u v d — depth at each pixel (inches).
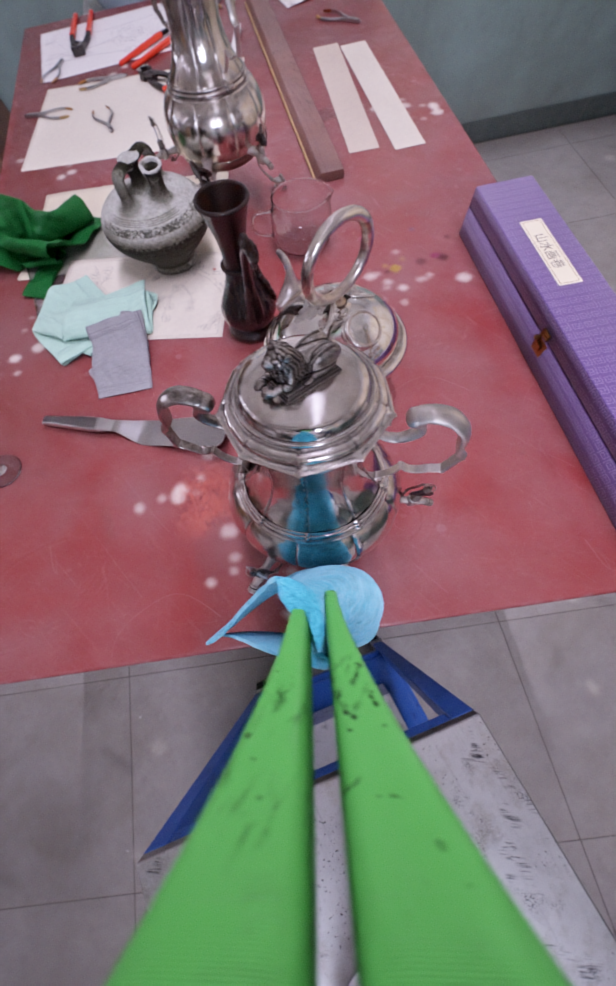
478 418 19.46
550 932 12.88
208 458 20.28
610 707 39.91
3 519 20.26
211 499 19.38
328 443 6.49
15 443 21.97
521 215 20.25
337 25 35.28
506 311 21.10
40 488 20.71
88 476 20.66
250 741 2.19
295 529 11.00
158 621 17.49
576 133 72.64
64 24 41.59
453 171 26.39
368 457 10.97
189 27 18.50
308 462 6.64
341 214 11.87
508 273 20.34
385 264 23.94
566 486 17.74
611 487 16.53
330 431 6.37
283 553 11.81
